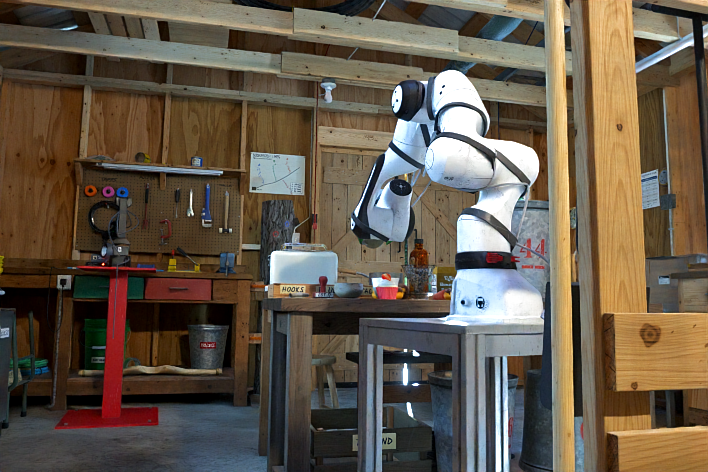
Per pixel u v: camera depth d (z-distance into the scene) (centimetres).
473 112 127.3
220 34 378.9
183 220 456.7
